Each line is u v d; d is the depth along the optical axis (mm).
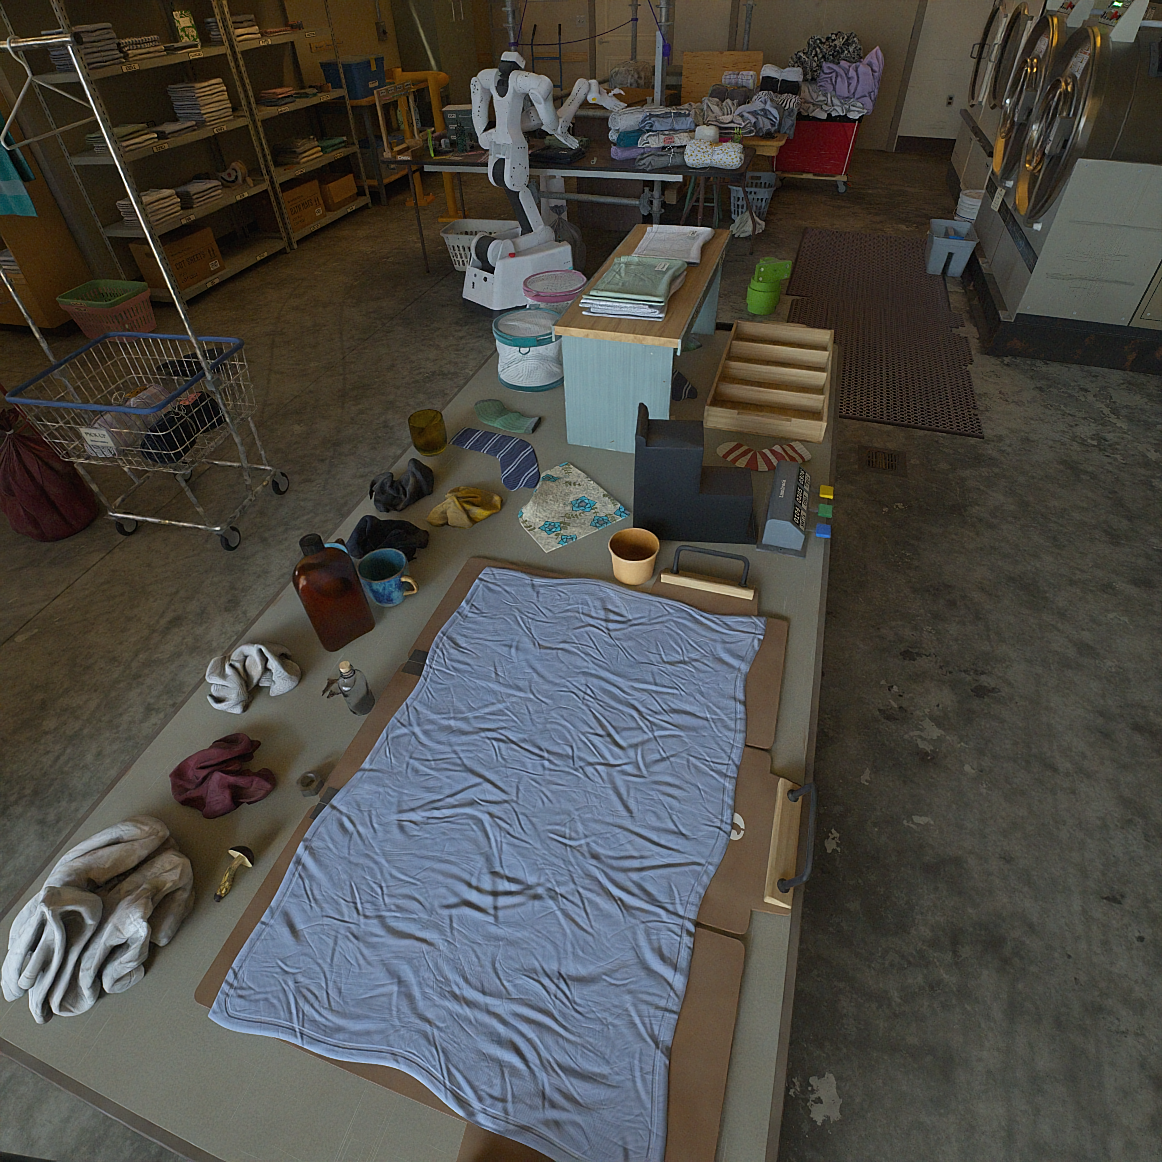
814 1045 1355
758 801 853
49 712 2034
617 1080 641
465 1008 691
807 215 5513
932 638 2146
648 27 7170
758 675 999
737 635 1056
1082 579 2317
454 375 3572
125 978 707
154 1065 662
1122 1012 1363
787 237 5099
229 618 2310
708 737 923
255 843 838
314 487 2863
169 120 4461
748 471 1194
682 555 1209
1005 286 3650
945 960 1461
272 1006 694
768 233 5179
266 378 3633
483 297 3949
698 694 976
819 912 1550
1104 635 2128
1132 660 2049
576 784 877
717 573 1172
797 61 5498
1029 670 2038
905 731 1898
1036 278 3263
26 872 1662
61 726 1994
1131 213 2951
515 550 1233
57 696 2079
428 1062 655
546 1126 615
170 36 4299
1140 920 1496
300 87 5509
